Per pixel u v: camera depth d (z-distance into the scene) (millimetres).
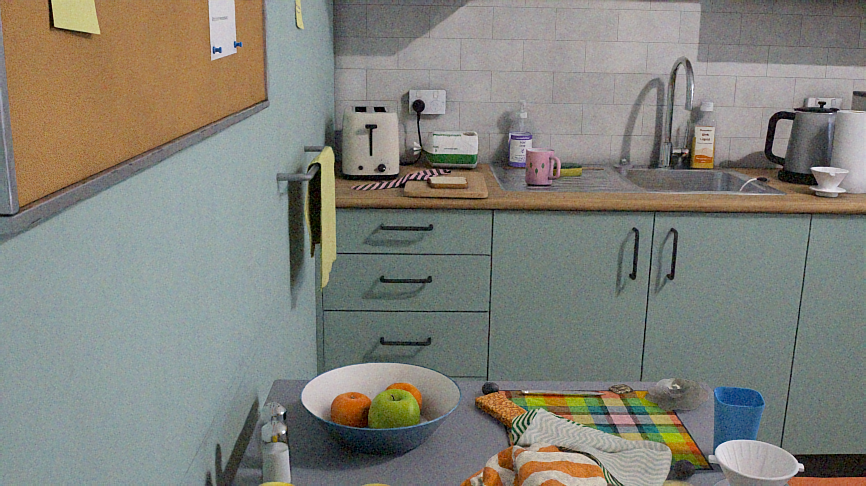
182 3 892
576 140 2714
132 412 782
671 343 2281
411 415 1157
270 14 1496
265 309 1485
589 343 2276
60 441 620
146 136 780
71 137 608
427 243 2199
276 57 1568
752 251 2222
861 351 2299
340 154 2711
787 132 2720
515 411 1261
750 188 2441
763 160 2742
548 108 2687
